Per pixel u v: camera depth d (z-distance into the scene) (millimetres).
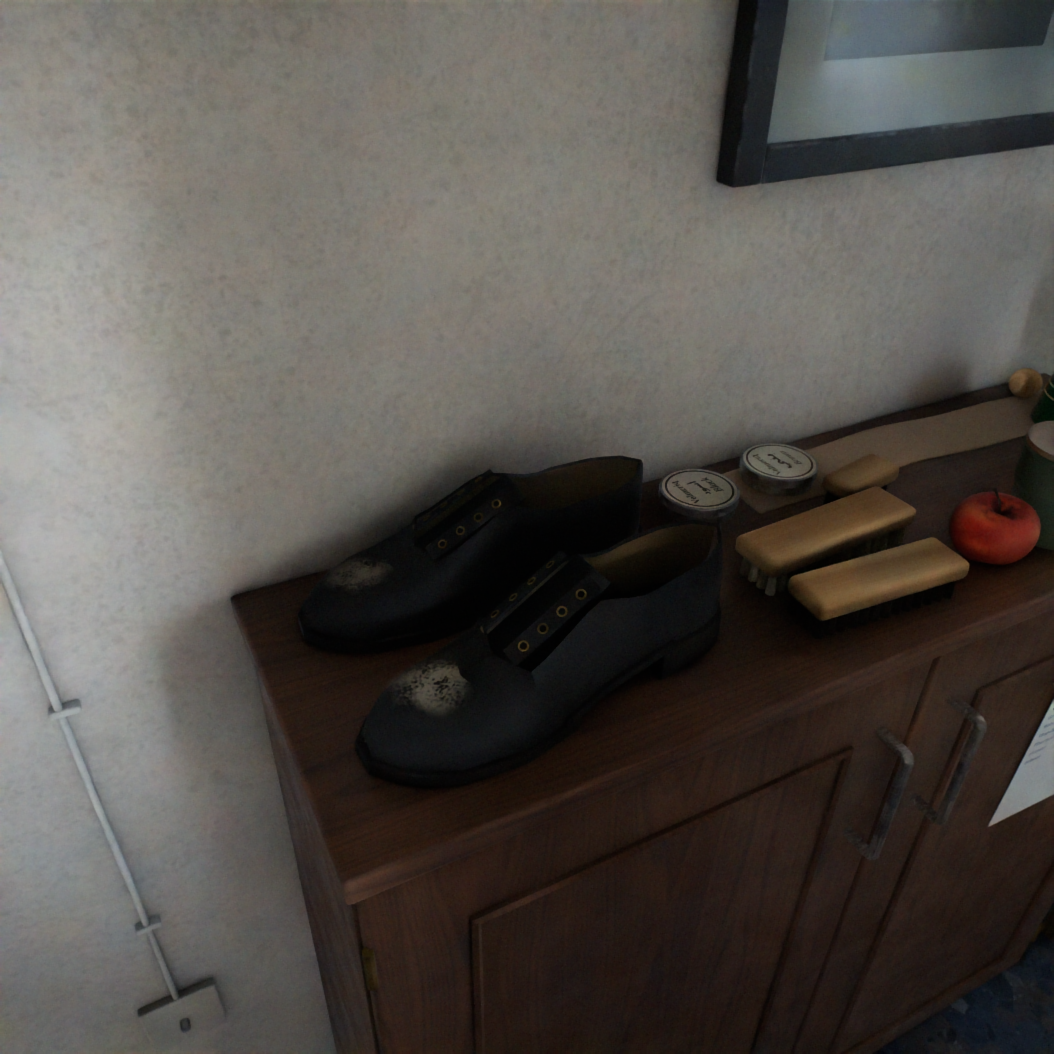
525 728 587
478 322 723
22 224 546
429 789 582
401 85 604
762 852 771
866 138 773
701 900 765
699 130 725
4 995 865
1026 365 1101
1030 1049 1341
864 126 775
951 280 958
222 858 904
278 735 752
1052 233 994
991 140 841
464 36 606
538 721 592
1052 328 1086
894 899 971
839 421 993
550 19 626
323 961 961
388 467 755
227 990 1017
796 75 718
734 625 717
